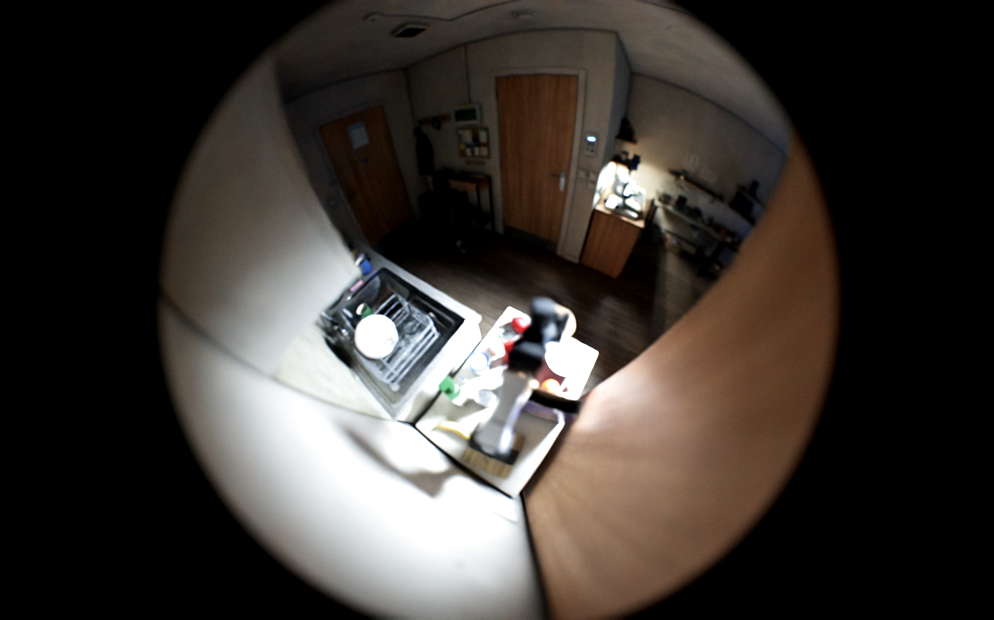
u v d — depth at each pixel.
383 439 0.459
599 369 1.611
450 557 0.143
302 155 1.140
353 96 1.169
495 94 1.356
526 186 2.054
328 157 1.409
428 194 2.826
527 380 0.374
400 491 0.272
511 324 1.101
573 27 0.532
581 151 1.440
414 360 0.792
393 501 0.224
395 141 1.993
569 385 0.846
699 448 0.121
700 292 2.029
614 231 1.831
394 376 0.749
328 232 0.266
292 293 0.239
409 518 0.202
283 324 0.234
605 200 1.829
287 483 0.086
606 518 0.172
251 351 0.176
